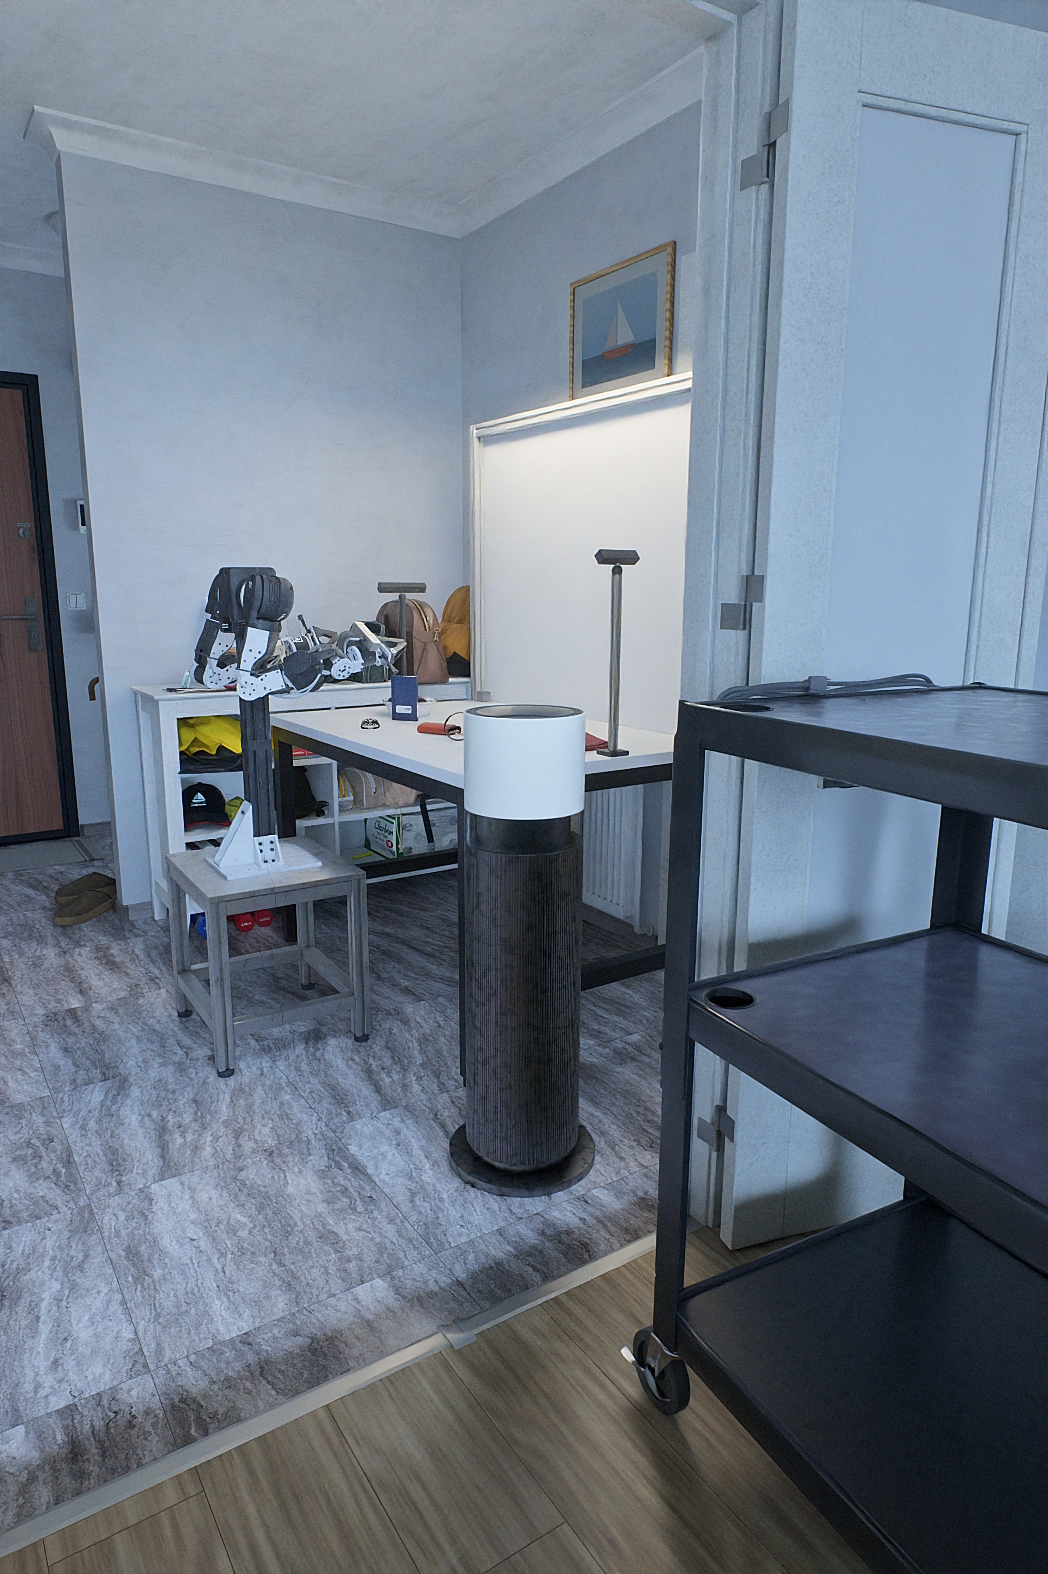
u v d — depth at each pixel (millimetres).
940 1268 1479
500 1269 1758
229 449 3480
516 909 1889
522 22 2487
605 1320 1637
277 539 3630
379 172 3397
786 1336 1343
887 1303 1406
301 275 3512
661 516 2762
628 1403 1472
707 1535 1268
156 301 3270
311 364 3586
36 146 3206
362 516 3794
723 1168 1857
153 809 3492
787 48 1415
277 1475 1350
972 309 1595
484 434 3385
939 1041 1171
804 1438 1183
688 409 2630
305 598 3727
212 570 3521
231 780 3653
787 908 1687
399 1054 2561
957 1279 1456
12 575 4399
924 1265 1486
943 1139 963
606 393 2836
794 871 1677
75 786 4696
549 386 3438
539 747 1817
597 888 3350
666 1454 1386
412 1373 1526
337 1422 1436
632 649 2929
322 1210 1922
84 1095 2349
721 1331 1351
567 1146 2030
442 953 3263
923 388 1594
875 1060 1123
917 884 1794
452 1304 1672
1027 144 1552
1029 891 1886
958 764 875
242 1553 1242
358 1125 2224
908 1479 1129
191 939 3381
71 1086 2391
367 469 3772
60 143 3034
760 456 1545
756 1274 1464
